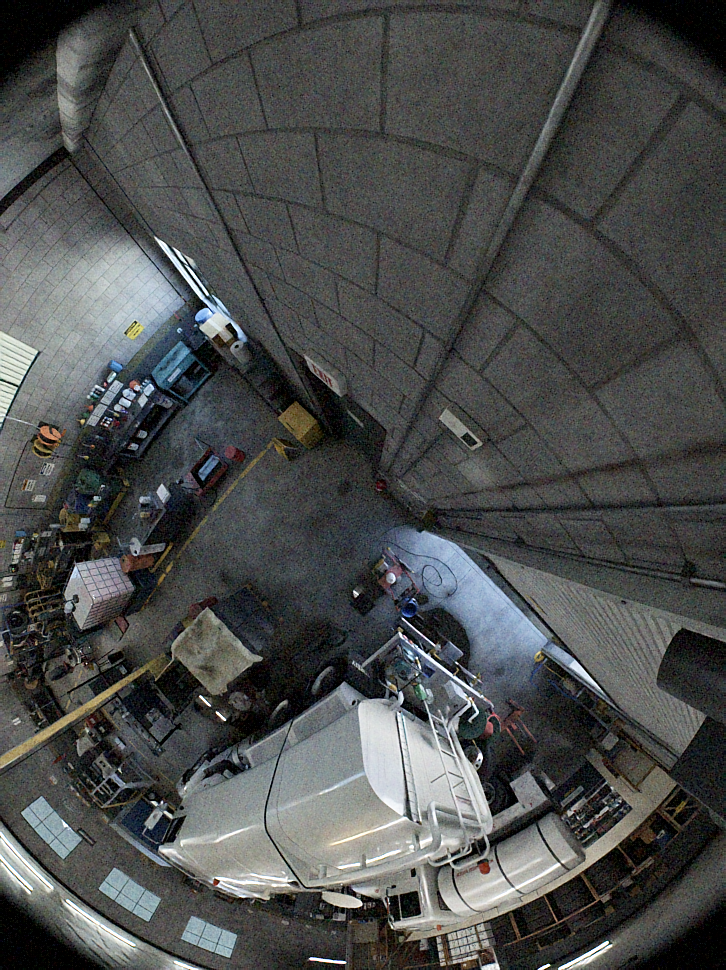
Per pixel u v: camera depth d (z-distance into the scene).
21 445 1.567
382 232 0.351
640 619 0.456
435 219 0.261
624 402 0.261
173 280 2.384
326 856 0.703
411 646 2.626
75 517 2.962
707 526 0.197
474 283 0.314
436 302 0.436
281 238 0.543
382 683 2.130
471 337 0.450
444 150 0.146
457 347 0.509
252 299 1.255
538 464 0.588
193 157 0.279
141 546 3.040
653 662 0.474
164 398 3.631
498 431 0.641
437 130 0.119
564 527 0.679
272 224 0.497
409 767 1.417
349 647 3.416
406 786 1.196
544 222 0.162
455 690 2.300
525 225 0.183
